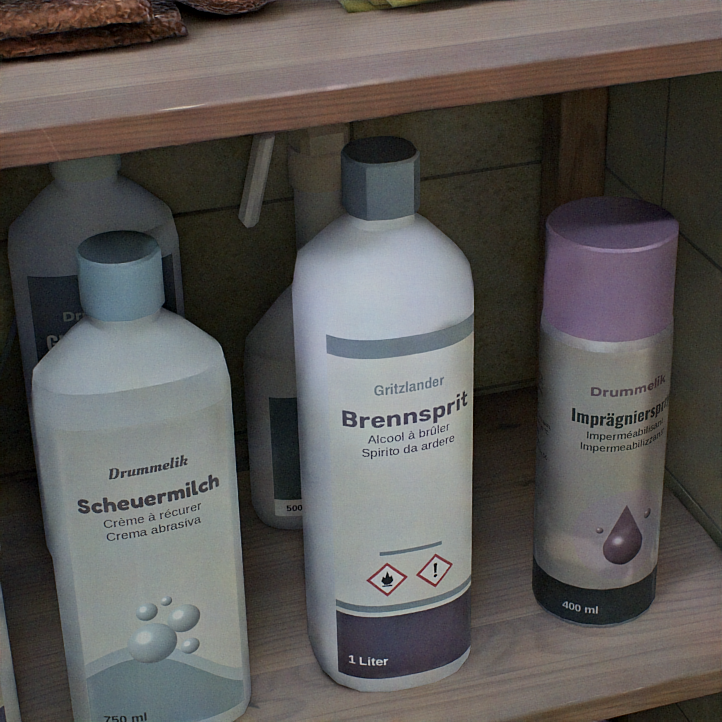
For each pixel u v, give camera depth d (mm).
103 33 703
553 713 856
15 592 945
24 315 889
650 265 810
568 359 837
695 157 935
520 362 1122
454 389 793
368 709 857
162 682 816
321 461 811
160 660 810
